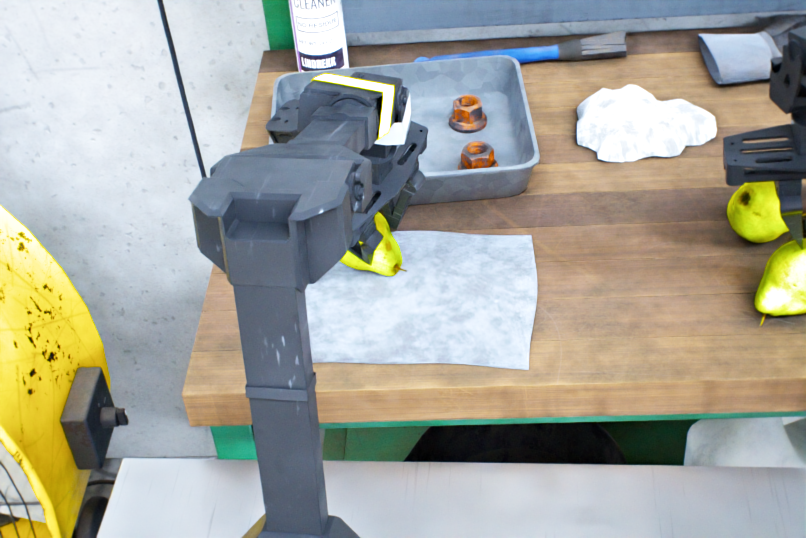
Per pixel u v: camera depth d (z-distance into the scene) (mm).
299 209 701
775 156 1033
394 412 1129
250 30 1660
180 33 1667
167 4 1638
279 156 793
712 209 1279
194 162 1809
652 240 1246
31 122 1772
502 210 1305
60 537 1532
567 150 1383
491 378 1109
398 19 1620
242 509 1098
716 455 1618
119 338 2056
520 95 1398
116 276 1964
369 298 1207
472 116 1410
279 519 830
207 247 743
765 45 1481
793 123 1046
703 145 1371
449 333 1159
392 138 1068
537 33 1648
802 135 1014
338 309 1198
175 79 1715
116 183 1840
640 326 1148
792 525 1039
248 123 1480
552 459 1902
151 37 1672
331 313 1194
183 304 1999
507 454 1917
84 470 1669
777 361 1099
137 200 1860
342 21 1508
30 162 1820
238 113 1749
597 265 1222
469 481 1103
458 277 1222
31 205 1873
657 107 1394
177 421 2188
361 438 1973
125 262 1943
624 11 1601
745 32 1559
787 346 1113
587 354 1124
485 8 1605
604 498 1077
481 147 1349
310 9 1468
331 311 1196
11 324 1485
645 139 1352
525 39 1588
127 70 1708
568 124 1425
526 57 1524
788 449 1601
